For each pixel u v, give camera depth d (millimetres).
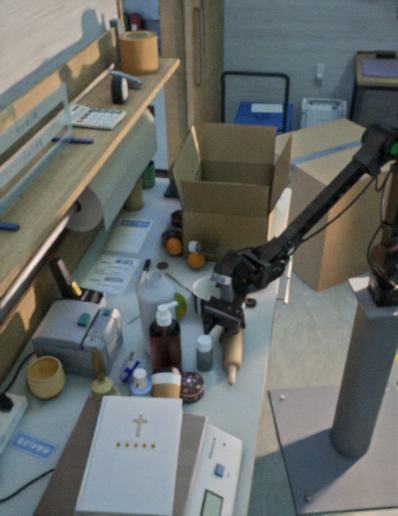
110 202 1365
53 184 1067
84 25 1563
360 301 1601
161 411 1036
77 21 1515
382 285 1558
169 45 2809
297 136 2879
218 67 3550
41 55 1336
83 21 1553
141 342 1333
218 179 1785
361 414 1844
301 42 3652
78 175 1096
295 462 1979
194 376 1198
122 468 940
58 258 1335
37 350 1221
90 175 1113
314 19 3551
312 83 3795
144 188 1955
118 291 1493
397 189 1367
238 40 3733
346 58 3650
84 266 1592
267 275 1253
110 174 1370
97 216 1327
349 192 2482
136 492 903
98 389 1146
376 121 3854
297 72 3773
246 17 3634
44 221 956
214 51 3349
